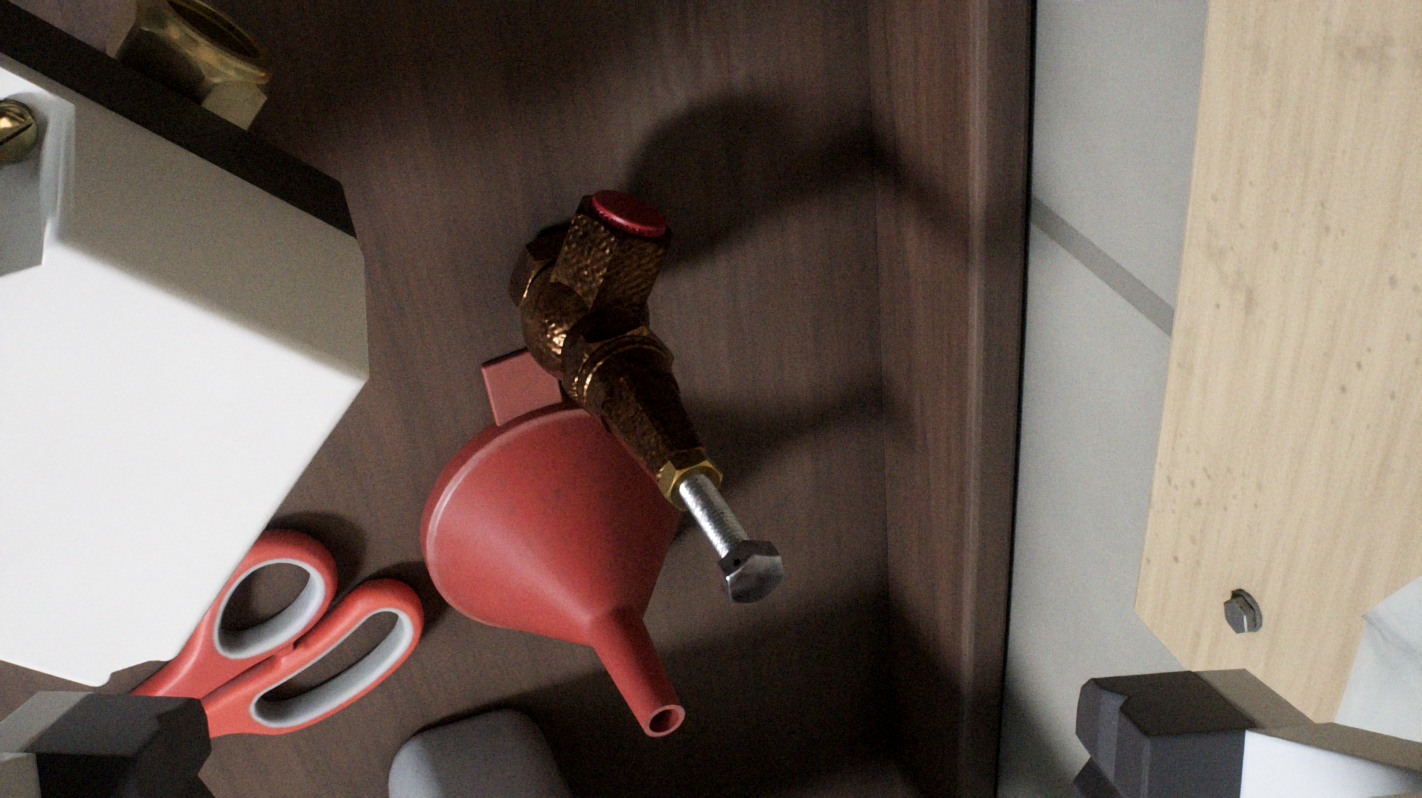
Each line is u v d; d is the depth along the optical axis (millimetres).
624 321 348
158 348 194
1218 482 304
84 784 98
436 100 350
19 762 96
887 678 580
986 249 379
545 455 411
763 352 447
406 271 374
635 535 414
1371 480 253
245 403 205
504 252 384
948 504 456
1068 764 484
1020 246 384
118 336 190
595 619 399
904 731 584
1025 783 529
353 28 330
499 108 359
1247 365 280
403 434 404
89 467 199
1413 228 222
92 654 218
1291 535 284
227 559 219
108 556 209
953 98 359
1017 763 530
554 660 485
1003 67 346
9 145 200
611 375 337
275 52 324
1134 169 329
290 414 210
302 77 331
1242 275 271
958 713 514
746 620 518
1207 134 266
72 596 210
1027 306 403
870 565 532
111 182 197
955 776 541
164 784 104
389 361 388
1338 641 279
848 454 491
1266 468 285
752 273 427
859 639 556
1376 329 239
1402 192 222
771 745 571
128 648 220
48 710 106
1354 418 253
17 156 202
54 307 183
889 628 560
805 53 390
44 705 107
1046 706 486
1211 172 269
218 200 217
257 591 412
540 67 358
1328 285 248
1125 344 359
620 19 360
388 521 419
